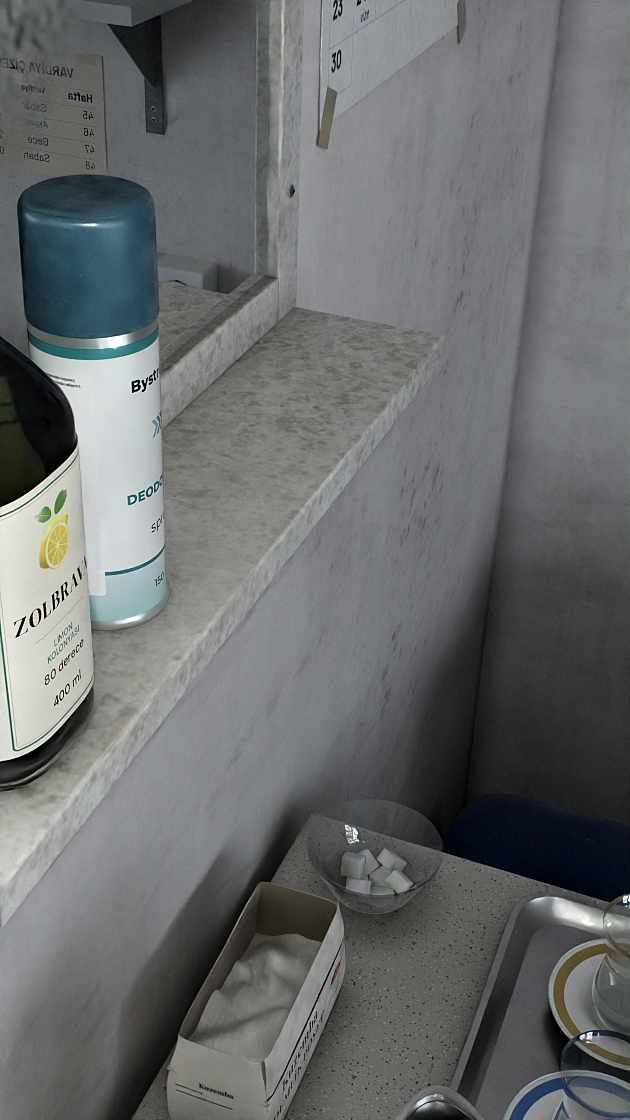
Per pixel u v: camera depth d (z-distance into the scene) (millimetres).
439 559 1428
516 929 1012
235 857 1018
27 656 441
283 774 1083
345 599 1133
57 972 766
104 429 499
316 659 1095
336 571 1091
